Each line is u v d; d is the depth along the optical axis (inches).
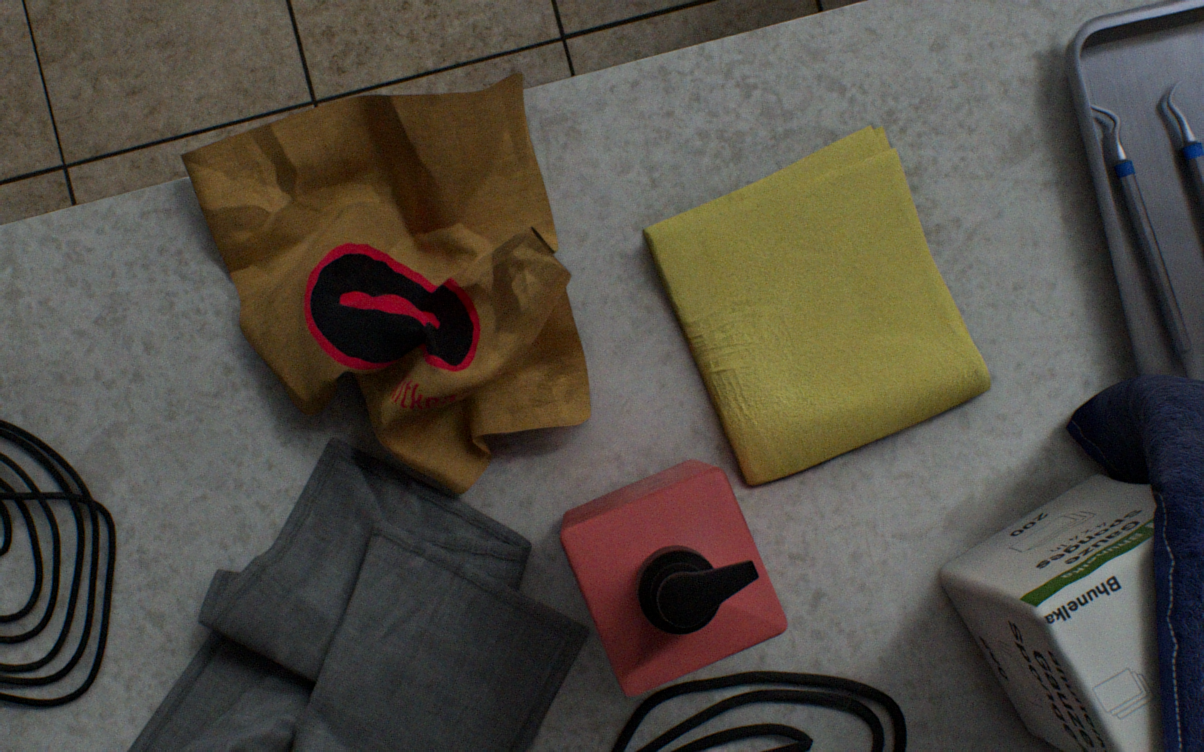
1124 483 25.90
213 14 63.54
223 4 63.56
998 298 27.68
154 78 63.42
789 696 27.14
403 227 27.56
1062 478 27.56
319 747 26.40
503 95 26.77
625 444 27.54
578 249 27.67
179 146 63.32
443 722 26.76
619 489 27.08
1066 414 27.61
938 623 27.45
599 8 63.65
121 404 27.51
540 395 26.92
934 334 27.06
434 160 26.42
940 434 27.58
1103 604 21.68
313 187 27.20
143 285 27.60
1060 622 21.70
